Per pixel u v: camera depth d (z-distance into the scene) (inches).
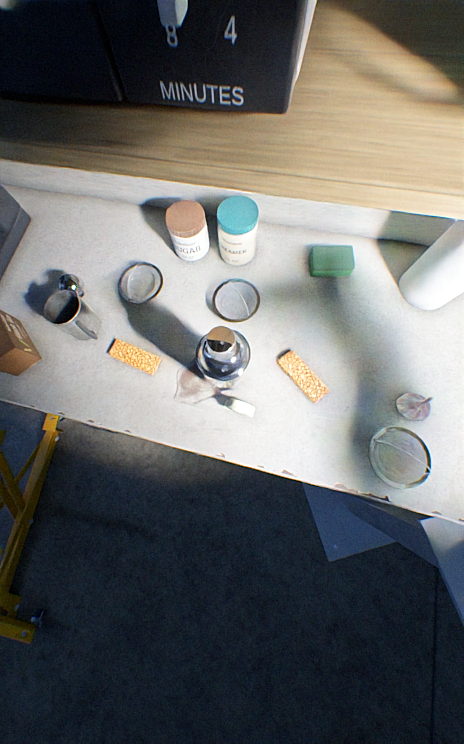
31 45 6.47
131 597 50.47
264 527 52.00
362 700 44.25
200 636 48.12
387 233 25.07
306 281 25.25
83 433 59.43
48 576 52.41
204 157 7.22
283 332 24.06
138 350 23.98
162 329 24.99
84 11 5.68
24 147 8.17
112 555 52.58
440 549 20.75
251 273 25.91
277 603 48.60
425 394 21.77
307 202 24.04
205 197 26.21
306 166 6.88
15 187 31.19
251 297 24.43
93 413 23.32
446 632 45.81
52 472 57.66
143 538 52.99
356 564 49.32
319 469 20.84
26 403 24.01
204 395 23.05
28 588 52.10
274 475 54.35
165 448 57.31
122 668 47.69
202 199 26.52
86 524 54.42
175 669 47.11
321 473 20.75
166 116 7.74
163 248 27.42
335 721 43.80
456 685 43.92
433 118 7.01
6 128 8.10
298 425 21.83
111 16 5.65
